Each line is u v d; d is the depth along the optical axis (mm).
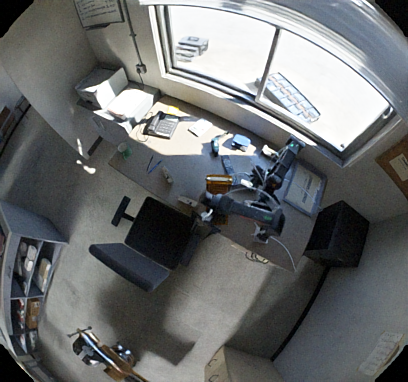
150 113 1423
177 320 1614
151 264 1179
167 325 1593
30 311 1183
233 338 1546
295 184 1242
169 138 1327
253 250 1128
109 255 910
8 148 2288
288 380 875
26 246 1293
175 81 1277
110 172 2073
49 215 1905
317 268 1751
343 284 1264
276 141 1302
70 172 2080
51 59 864
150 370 1374
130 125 1395
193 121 1394
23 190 2005
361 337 599
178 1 574
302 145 835
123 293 1683
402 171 629
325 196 1480
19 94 2044
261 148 1330
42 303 1430
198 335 1562
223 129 1373
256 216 759
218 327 1592
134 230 1425
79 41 1002
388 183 809
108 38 1024
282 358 1260
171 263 1357
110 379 1236
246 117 1262
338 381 390
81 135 1812
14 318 913
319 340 1027
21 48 436
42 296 1457
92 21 816
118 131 1526
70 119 1531
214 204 857
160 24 846
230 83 1176
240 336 1552
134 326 1570
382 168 763
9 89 1634
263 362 1299
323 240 1359
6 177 2081
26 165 2135
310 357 937
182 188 1241
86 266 1748
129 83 1496
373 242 1131
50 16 452
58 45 821
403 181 664
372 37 243
